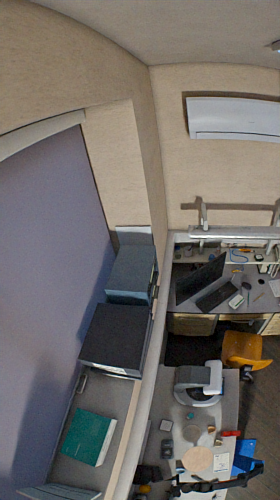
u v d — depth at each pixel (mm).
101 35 394
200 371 1009
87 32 322
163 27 387
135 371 678
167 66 1057
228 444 829
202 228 1454
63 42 254
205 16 286
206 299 1784
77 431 547
